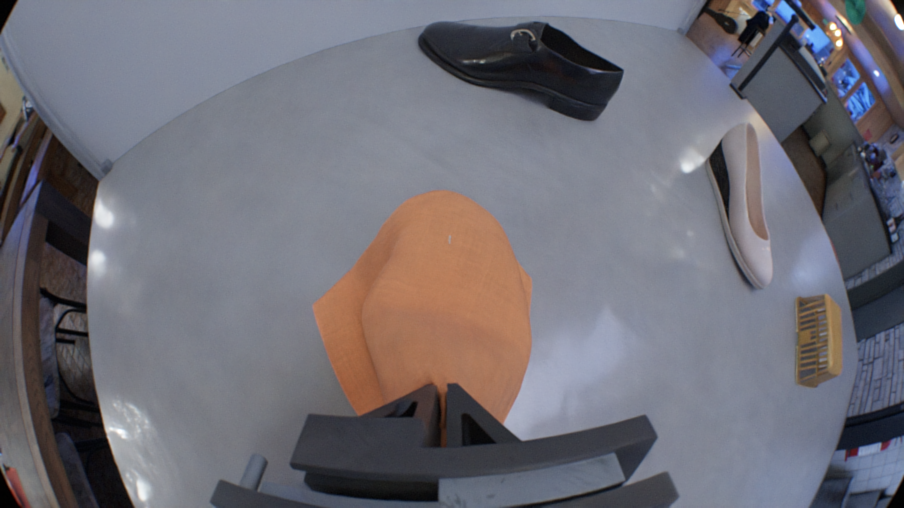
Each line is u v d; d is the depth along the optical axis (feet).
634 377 0.865
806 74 3.453
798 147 7.080
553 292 0.949
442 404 0.348
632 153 1.237
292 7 1.001
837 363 0.662
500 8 1.517
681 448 0.770
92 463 1.481
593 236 1.042
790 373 0.902
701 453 0.760
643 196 1.147
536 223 1.034
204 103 1.126
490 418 0.311
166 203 0.911
